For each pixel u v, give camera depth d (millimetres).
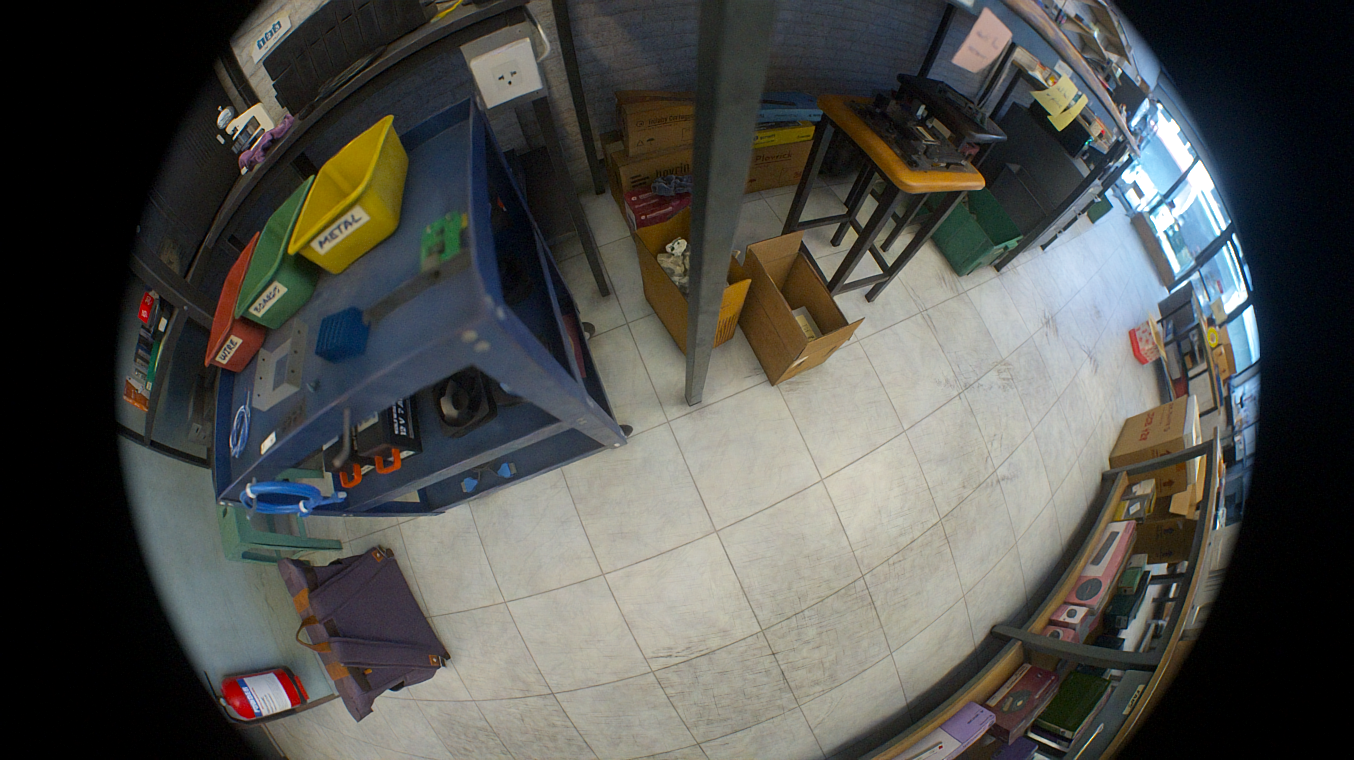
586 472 849
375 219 224
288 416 196
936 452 868
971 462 856
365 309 231
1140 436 667
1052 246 1200
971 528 794
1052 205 785
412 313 229
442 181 277
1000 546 768
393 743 466
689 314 473
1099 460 833
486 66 280
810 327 874
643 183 904
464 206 263
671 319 826
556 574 768
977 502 818
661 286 747
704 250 307
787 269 885
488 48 271
